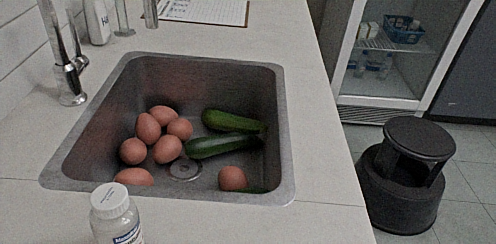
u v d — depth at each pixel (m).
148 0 0.546
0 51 0.607
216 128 0.888
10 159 0.550
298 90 0.770
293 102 0.731
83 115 0.645
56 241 0.445
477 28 1.837
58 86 0.649
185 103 0.920
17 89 0.656
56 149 0.574
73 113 0.651
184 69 0.863
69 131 0.610
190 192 0.518
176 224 0.475
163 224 0.474
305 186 0.546
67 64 0.632
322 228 0.487
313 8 2.328
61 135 0.601
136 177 0.684
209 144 0.796
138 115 0.900
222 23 1.024
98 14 0.820
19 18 0.649
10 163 0.543
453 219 1.676
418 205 1.494
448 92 2.078
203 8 1.106
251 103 0.911
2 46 0.611
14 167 0.537
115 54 0.840
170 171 0.780
